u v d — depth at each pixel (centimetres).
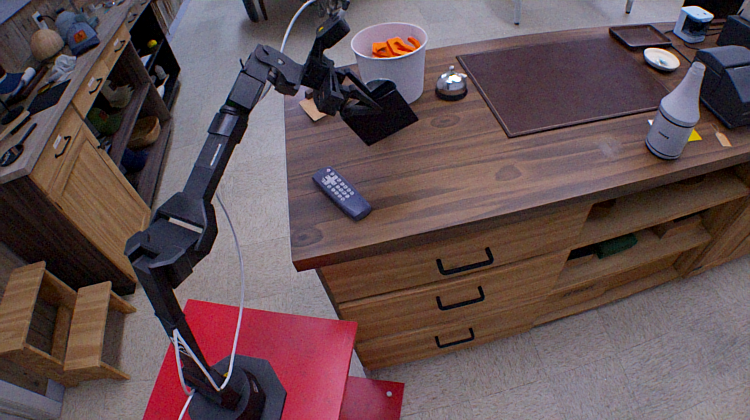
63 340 151.9
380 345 117.5
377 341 114.5
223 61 316.5
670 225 116.7
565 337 143.2
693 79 61.7
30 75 157.1
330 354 79.9
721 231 114.1
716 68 76.8
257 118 256.3
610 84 92.4
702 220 121.3
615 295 139.4
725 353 124.8
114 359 159.5
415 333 115.0
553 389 131.8
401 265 83.7
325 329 83.6
